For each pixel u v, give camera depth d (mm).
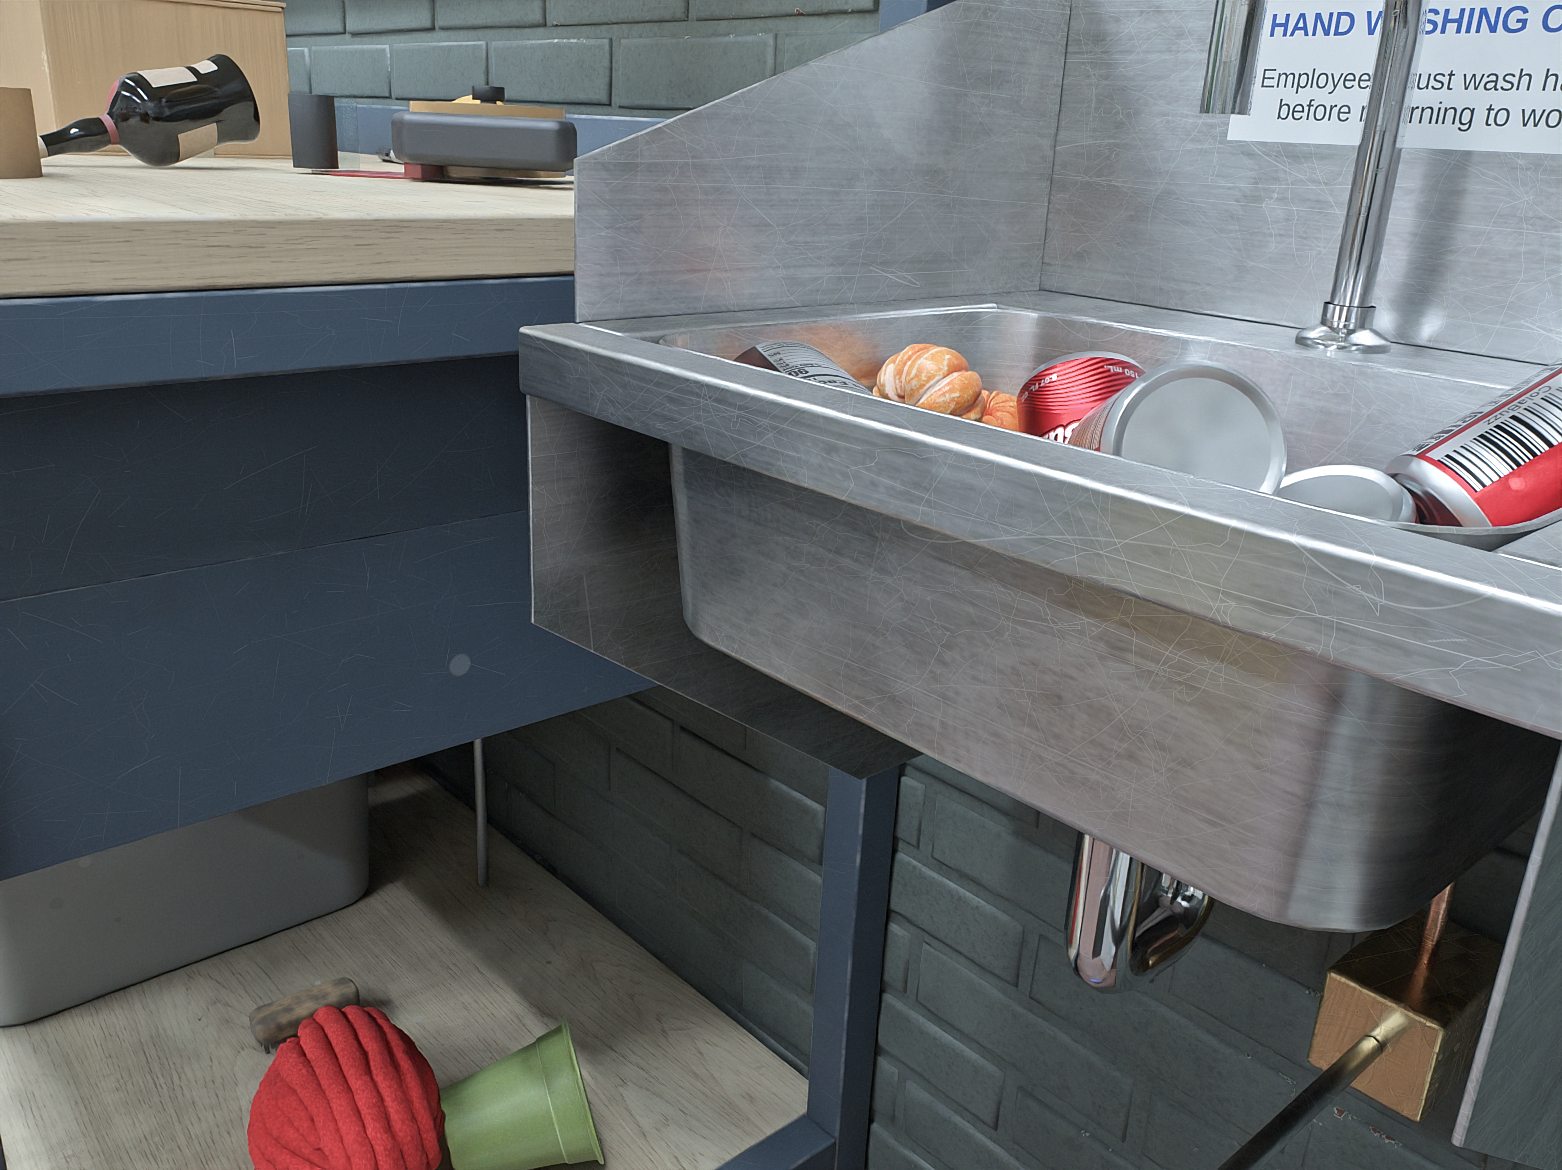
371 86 1450
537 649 791
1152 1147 893
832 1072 1078
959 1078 1027
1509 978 297
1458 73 597
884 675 485
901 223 698
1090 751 418
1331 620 308
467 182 918
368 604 706
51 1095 1095
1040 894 925
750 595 536
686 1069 1163
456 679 758
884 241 693
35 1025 1177
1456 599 285
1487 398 537
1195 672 380
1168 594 341
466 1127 996
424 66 1354
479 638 760
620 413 514
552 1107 998
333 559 684
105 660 620
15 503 575
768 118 618
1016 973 961
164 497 617
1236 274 697
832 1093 1084
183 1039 1168
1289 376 599
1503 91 584
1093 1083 922
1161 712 393
